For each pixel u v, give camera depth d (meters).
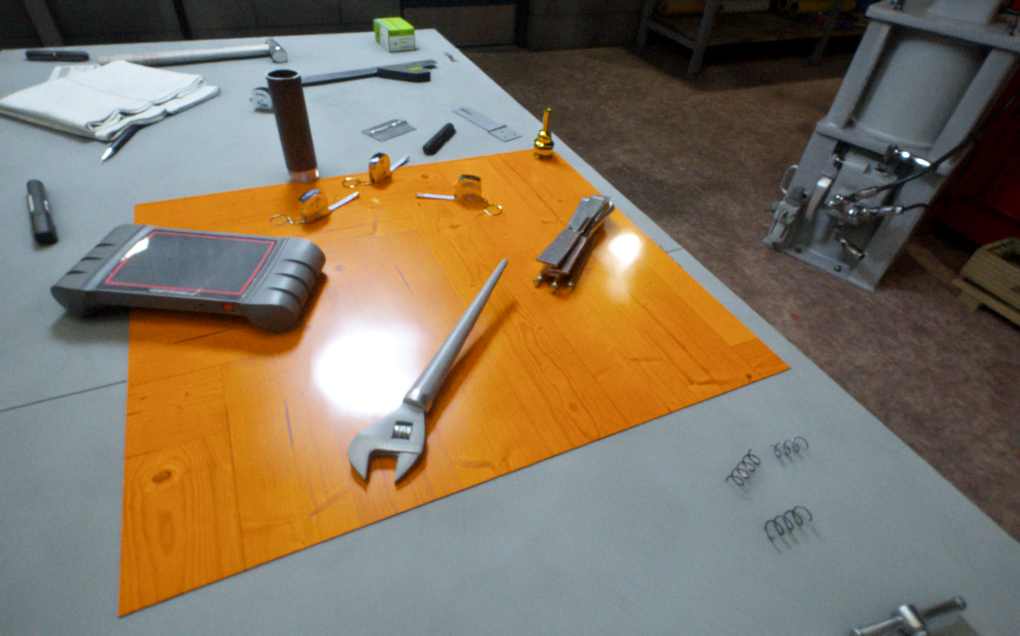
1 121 0.839
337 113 0.952
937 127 1.736
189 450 0.447
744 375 0.557
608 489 0.451
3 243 0.625
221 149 0.826
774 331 0.613
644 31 3.978
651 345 0.580
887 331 1.863
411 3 3.423
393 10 3.265
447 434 0.478
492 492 0.441
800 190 1.980
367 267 0.641
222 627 0.356
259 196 0.736
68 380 0.491
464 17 3.609
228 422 0.470
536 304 0.615
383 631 0.361
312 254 0.595
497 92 1.080
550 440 0.481
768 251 2.173
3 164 0.749
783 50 4.313
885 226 1.898
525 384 0.527
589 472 0.462
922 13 1.633
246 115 0.919
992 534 0.447
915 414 1.595
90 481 0.423
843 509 0.454
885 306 1.966
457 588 0.385
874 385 1.669
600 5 3.797
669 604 0.388
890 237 1.902
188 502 0.415
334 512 0.418
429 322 0.580
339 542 0.402
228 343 0.537
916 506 0.461
